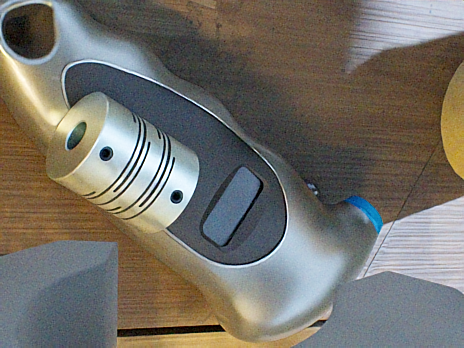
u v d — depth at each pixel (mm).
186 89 350
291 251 374
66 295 212
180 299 391
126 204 318
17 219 354
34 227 358
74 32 326
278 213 370
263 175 366
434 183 444
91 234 369
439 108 438
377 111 422
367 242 395
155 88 341
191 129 348
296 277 376
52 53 323
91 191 314
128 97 336
